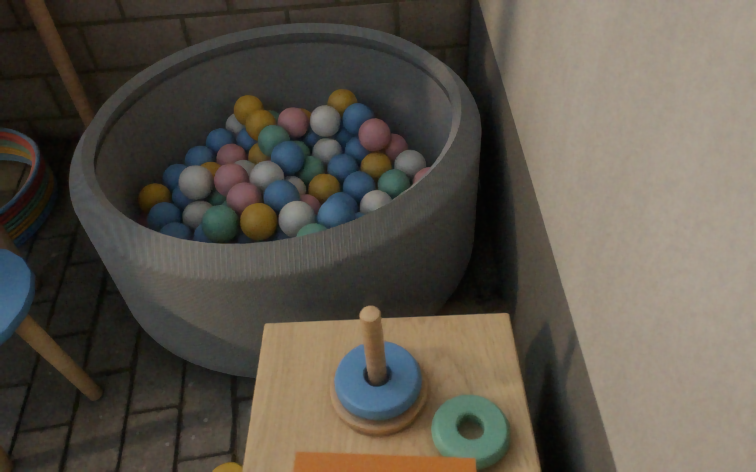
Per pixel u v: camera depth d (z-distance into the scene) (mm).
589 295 616
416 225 926
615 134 519
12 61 1508
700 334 388
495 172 1169
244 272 874
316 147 1320
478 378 723
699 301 387
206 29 1446
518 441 664
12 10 1418
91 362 1135
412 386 682
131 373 1112
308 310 936
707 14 359
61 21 1434
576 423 689
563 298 717
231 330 967
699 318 388
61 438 1028
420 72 1266
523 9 850
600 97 552
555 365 773
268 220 1093
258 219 1085
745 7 320
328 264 881
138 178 1304
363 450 671
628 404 522
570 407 711
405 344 765
